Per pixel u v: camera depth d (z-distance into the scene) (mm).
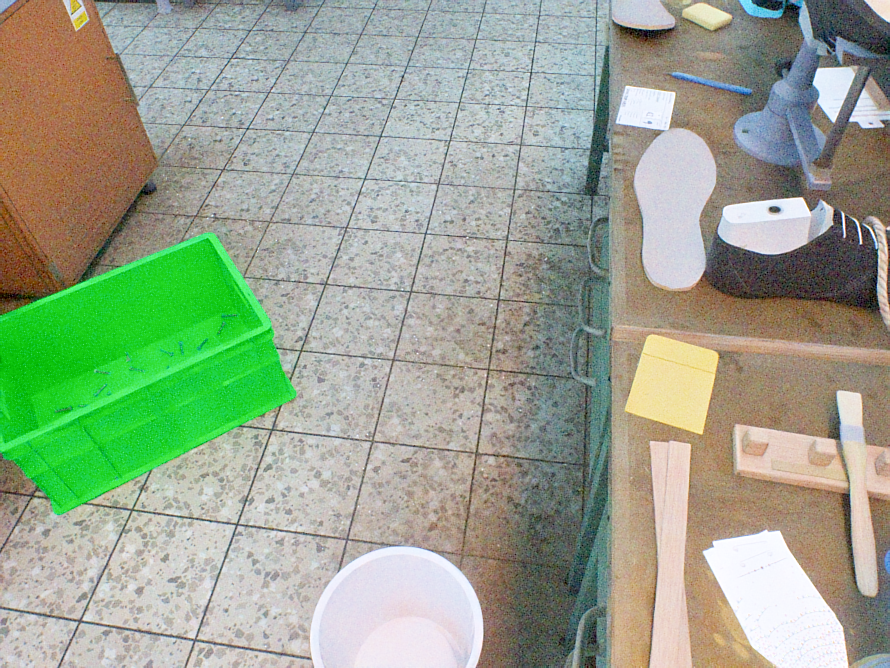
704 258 803
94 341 1765
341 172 2361
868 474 618
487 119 2545
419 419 1703
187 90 2743
